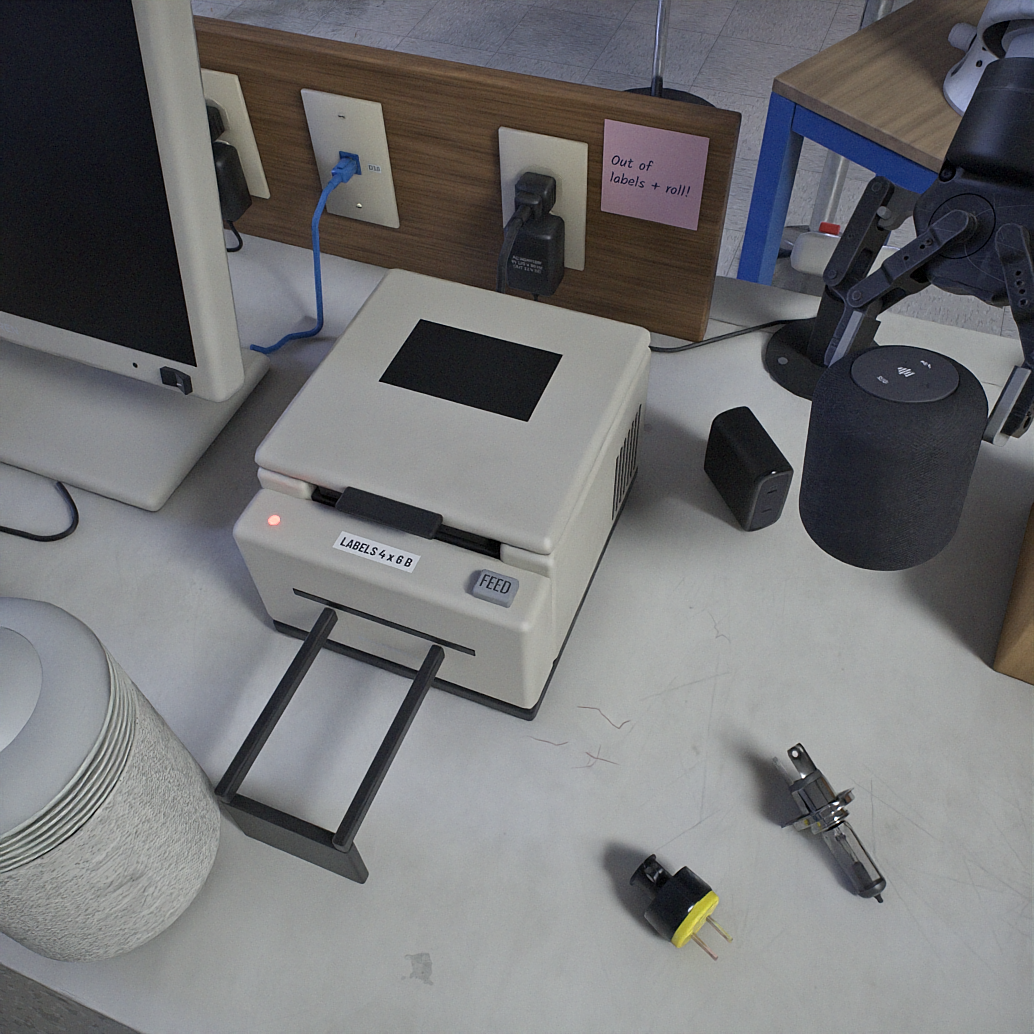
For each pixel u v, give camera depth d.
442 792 0.587
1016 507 0.701
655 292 0.791
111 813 0.436
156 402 0.765
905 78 1.009
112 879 0.460
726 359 0.804
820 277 2.195
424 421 0.568
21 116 0.550
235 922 0.545
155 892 0.496
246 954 0.535
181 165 0.532
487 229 0.808
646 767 0.592
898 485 0.466
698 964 0.524
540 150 0.724
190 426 0.748
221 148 0.829
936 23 1.075
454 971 0.526
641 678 0.628
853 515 0.488
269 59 0.762
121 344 0.629
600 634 0.649
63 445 0.741
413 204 0.818
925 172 0.944
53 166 0.563
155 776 0.468
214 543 0.706
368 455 0.553
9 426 0.755
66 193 0.571
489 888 0.551
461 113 0.732
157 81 0.504
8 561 0.703
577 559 0.583
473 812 0.578
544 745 0.603
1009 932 0.528
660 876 0.523
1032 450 0.733
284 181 0.855
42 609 0.439
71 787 0.405
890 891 0.543
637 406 0.631
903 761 0.589
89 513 0.727
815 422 0.487
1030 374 0.456
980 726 0.601
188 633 0.661
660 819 0.572
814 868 0.552
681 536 0.696
